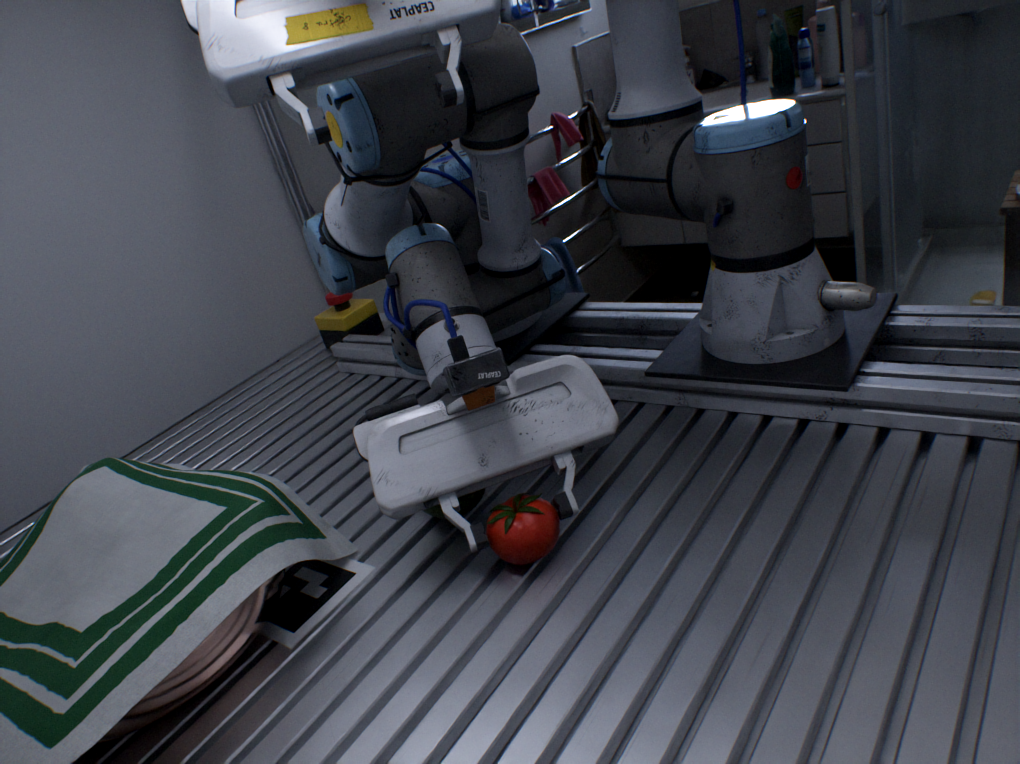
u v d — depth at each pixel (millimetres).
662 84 688
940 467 557
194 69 1027
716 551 542
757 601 507
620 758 419
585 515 634
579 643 501
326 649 560
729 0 2800
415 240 637
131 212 975
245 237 1106
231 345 1101
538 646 507
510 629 528
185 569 557
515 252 713
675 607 505
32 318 894
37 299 897
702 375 678
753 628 473
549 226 2688
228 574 541
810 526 539
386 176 624
